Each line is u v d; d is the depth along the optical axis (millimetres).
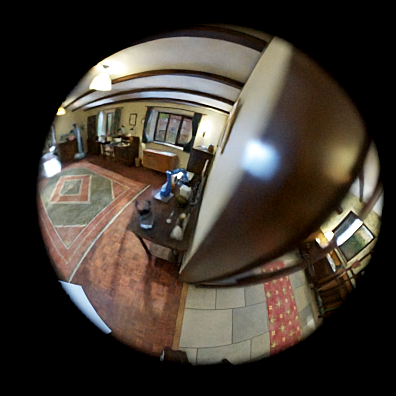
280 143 61
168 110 1882
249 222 94
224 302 707
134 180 2002
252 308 636
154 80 652
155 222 610
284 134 56
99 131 1771
